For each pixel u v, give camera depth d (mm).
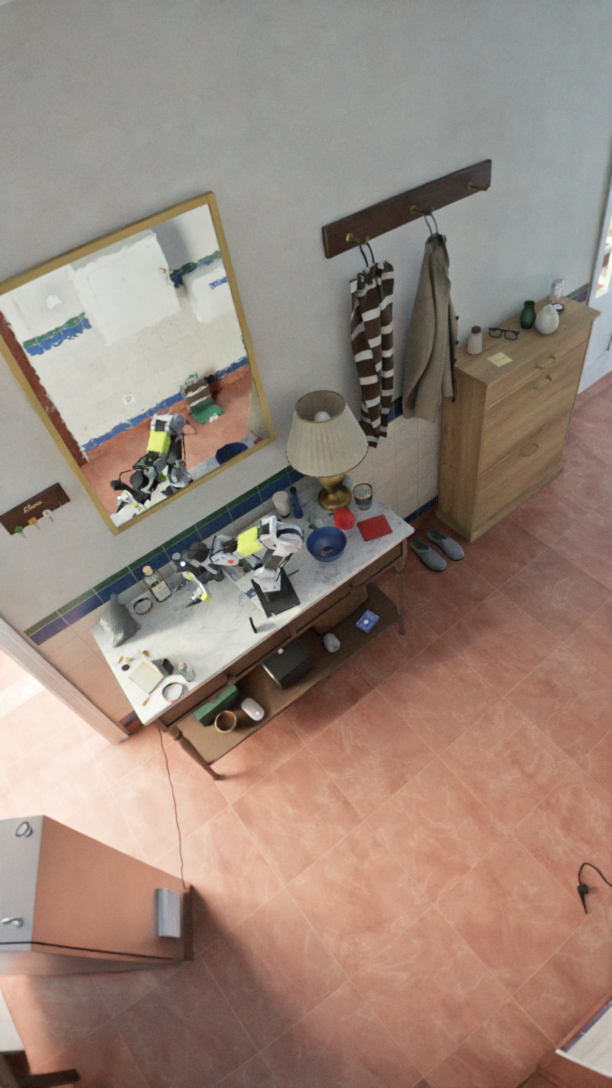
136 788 2446
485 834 2151
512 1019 1744
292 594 2009
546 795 2208
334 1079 1698
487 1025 1745
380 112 1589
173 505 1991
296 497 2170
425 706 2515
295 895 2102
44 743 2632
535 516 3100
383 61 1494
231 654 1904
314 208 1655
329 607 2144
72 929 1283
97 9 1044
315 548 2118
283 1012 1852
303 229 1676
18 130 1103
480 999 1800
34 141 1135
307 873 2148
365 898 2065
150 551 2047
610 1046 1317
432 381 2199
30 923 1139
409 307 2142
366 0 1356
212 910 2100
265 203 1554
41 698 2789
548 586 2813
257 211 1554
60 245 1299
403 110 1628
